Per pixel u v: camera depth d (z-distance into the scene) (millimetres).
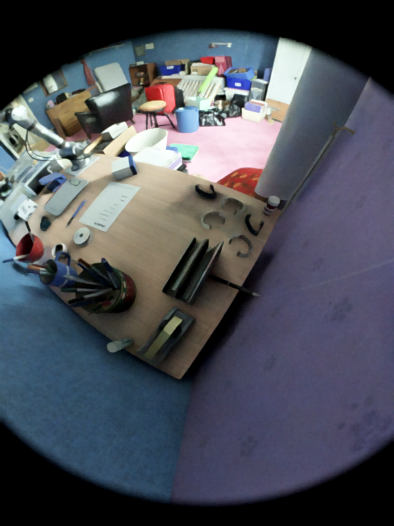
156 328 372
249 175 989
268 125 1918
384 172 93
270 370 139
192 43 932
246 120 1944
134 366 351
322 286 147
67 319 363
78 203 523
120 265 455
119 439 113
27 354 152
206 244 422
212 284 443
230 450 79
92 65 930
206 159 1586
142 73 1844
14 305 225
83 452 63
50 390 126
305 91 179
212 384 259
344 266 125
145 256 463
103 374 248
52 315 323
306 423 56
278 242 526
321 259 178
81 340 317
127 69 1583
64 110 1382
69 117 1597
